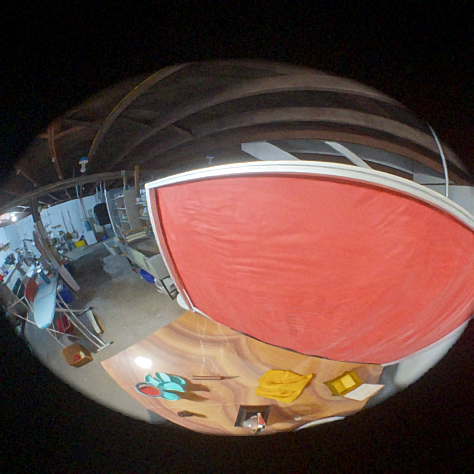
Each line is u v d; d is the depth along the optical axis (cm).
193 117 54.7
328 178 14.0
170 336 50.3
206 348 45.9
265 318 37.5
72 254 253.3
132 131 52.9
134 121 33.0
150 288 174.0
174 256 47.4
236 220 25.2
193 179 23.7
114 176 142.1
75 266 197.3
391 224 11.7
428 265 8.7
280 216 20.5
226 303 45.7
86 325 77.4
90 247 308.8
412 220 9.0
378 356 17.3
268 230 22.8
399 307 13.5
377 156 92.7
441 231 5.7
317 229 18.7
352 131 45.5
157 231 40.9
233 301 42.0
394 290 13.8
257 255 26.6
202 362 37.2
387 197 10.5
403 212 9.7
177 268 51.8
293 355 40.2
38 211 50.7
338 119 29.0
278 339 42.6
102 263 226.4
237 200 22.9
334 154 131.6
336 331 24.8
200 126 71.2
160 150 105.9
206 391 19.8
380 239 13.6
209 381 26.2
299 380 23.0
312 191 16.2
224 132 94.9
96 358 38.4
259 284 30.6
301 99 22.5
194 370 31.9
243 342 50.4
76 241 303.5
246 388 22.7
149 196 33.7
